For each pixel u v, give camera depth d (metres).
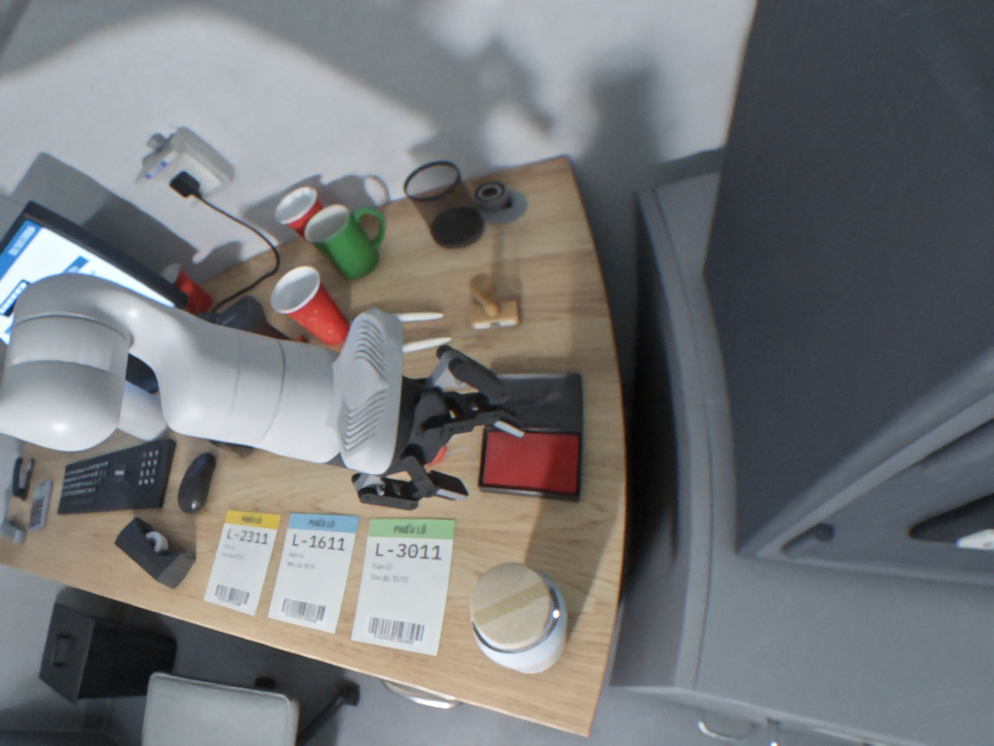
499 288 0.359
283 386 0.222
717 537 0.196
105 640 1.567
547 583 0.218
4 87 0.387
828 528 0.089
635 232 0.282
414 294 0.456
